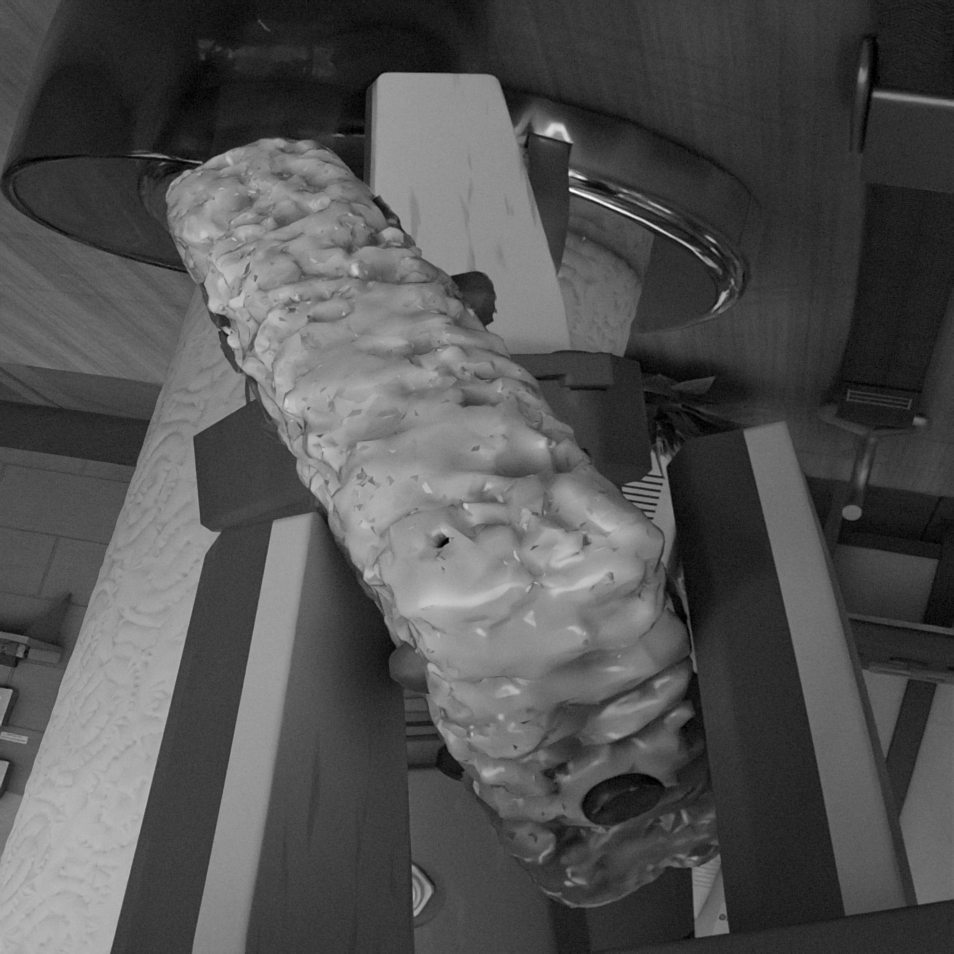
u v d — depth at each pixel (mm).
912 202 440
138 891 113
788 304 555
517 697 116
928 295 510
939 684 3981
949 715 3957
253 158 173
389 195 310
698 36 382
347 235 155
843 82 387
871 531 4345
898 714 3994
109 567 485
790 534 120
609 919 303
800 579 116
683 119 431
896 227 461
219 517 372
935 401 622
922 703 3971
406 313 140
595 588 111
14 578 4955
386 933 130
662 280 486
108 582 480
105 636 470
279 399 141
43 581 4928
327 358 137
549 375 291
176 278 688
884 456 718
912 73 355
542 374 290
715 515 125
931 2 325
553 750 121
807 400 662
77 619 4872
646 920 307
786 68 387
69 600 4889
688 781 125
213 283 161
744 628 114
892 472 743
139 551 472
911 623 3593
